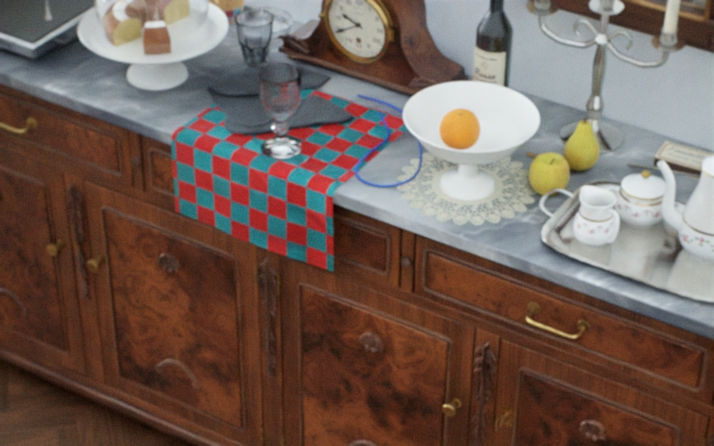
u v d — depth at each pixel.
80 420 3.883
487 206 3.016
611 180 3.098
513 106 3.048
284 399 3.484
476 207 3.010
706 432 2.924
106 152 3.357
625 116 3.265
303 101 3.276
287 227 3.140
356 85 3.357
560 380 3.036
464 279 3.023
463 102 3.077
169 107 3.266
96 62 3.402
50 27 3.419
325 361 3.345
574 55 3.252
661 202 2.927
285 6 3.576
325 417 3.439
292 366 3.414
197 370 3.581
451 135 2.923
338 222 3.115
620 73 3.218
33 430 3.851
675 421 2.943
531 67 3.321
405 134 3.210
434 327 3.135
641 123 3.254
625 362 2.929
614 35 3.062
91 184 3.442
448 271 3.033
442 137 2.942
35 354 3.880
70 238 3.576
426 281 3.082
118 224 3.459
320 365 3.360
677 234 2.953
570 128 3.211
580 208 2.891
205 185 3.204
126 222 3.442
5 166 3.560
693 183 3.097
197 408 3.660
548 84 3.321
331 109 3.249
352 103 3.297
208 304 3.443
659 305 2.789
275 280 3.294
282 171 3.087
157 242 3.423
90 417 3.893
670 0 2.956
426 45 3.325
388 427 3.351
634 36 3.158
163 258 3.428
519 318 3.003
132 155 3.327
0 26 3.416
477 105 3.077
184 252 3.395
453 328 3.110
